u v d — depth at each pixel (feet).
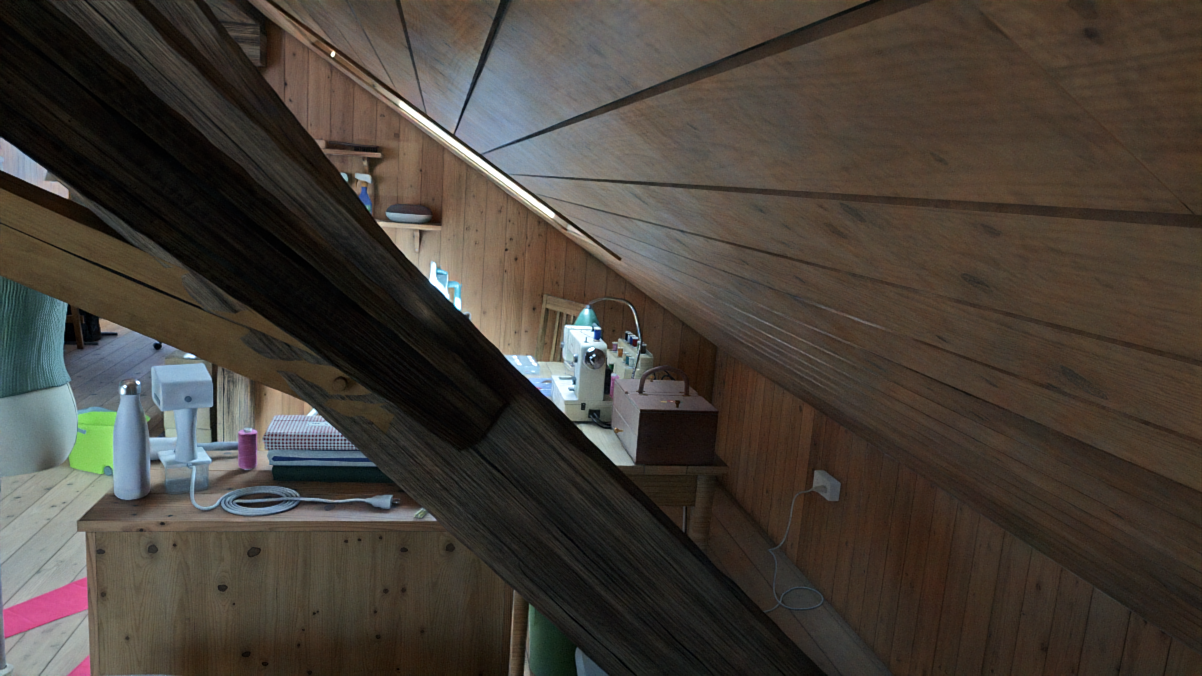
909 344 2.261
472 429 4.987
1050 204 0.911
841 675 9.506
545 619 8.830
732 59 1.190
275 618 6.044
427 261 14.749
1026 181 0.898
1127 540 2.948
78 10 4.315
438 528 6.127
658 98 1.617
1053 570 7.201
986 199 1.014
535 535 5.273
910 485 9.387
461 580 6.230
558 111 2.578
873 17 0.801
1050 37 0.645
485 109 3.992
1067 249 0.991
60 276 4.540
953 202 1.119
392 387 4.396
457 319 5.092
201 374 6.307
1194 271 0.835
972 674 8.205
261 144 4.584
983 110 0.819
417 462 5.065
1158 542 2.533
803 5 0.867
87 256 4.543
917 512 9.235
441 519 5.149
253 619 6.018
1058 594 7.134
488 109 3.900
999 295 1.331
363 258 4.801
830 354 3.823
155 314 4.660
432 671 6.324
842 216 1.519
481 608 6.298
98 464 13.664
